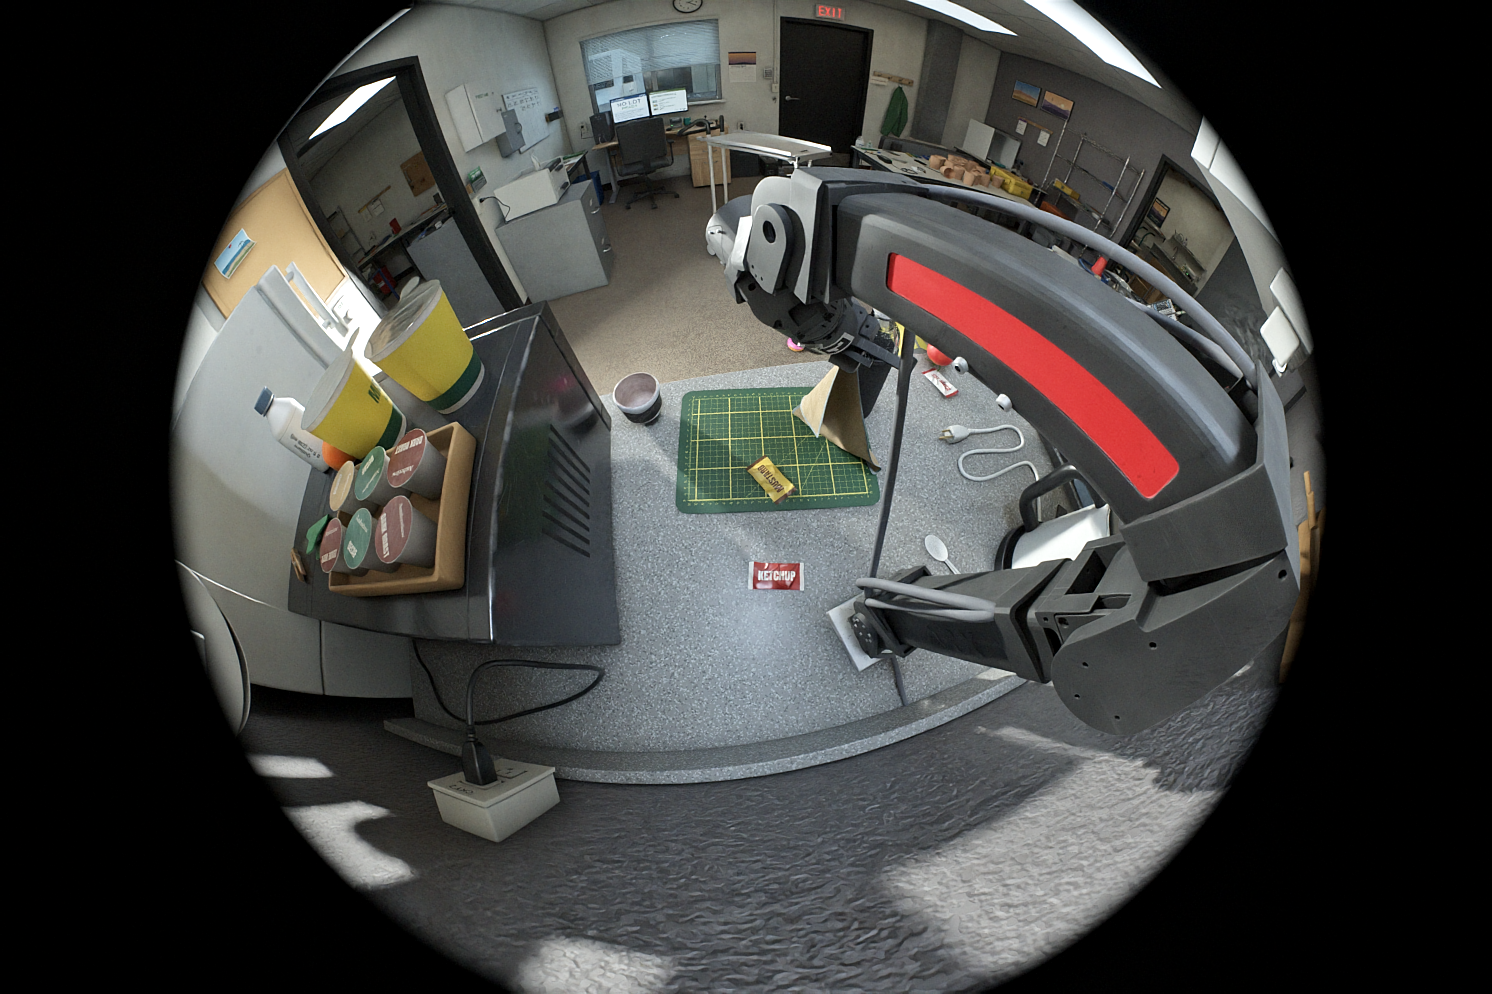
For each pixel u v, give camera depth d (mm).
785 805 211
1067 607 96
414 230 2203
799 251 149
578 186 1701
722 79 2197
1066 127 1378
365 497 169
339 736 142
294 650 150
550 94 1746
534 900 62
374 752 161
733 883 108
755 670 404
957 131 2683
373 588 159
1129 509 62
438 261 1485
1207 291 804
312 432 146
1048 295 65
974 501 497
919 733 293
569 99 2002
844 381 475
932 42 1442
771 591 450
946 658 396
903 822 142
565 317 2053
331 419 157
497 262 1611
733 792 250
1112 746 95
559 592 288
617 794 246
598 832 165
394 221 2124
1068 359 69
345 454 219
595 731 361
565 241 1787
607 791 251
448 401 247
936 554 461
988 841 86
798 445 542
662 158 2559
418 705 338
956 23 998
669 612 439
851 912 68
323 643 216
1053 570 132
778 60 2003
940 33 1271
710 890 101
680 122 2390
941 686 379
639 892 94
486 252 1508
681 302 2046
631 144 2122
